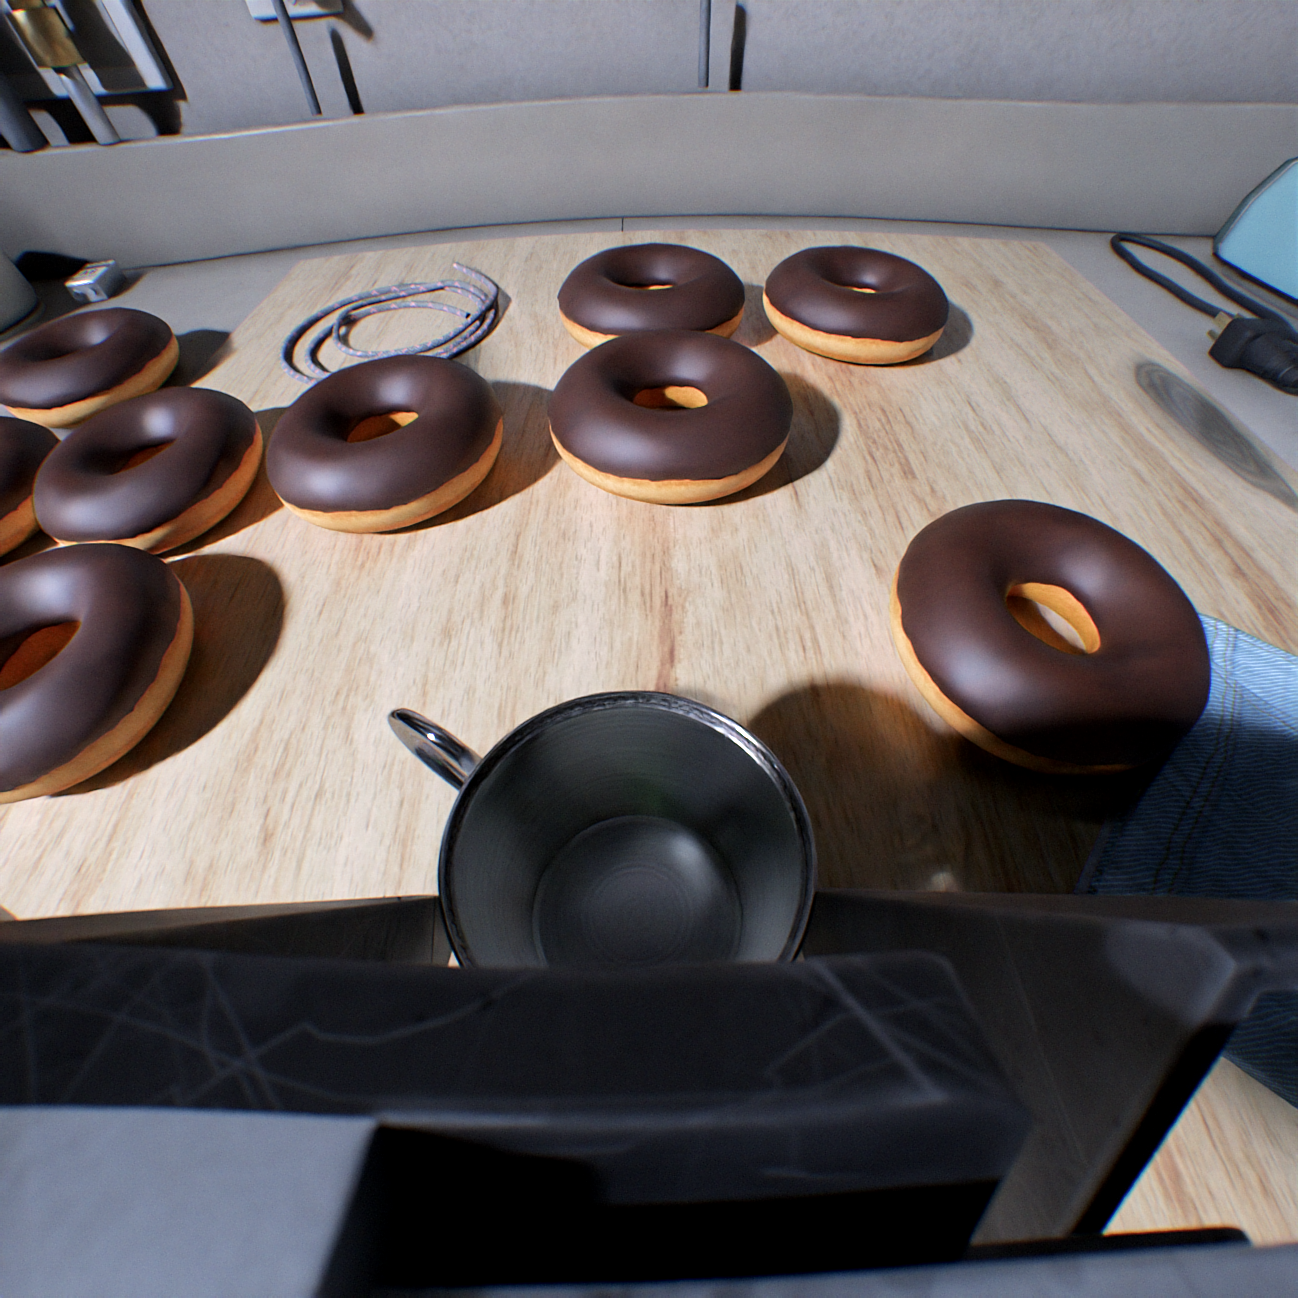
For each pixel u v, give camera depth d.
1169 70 0.411
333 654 0.212
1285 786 0.165
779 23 0.396
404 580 0.233
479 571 0.234
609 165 0.440
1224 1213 0.114
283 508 0.262
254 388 0.330
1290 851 0.154
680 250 0.329
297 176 0.433
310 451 0.223
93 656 0.169
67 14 0.372
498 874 0.136
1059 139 0.416
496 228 0.472
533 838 0.152
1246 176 0.431
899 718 0.191
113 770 0.185
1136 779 0.172
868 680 0.200
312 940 0.064
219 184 0.433
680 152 0.433
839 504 0.252
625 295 0.294
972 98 0.403
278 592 0.231
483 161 0.434
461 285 0.383
